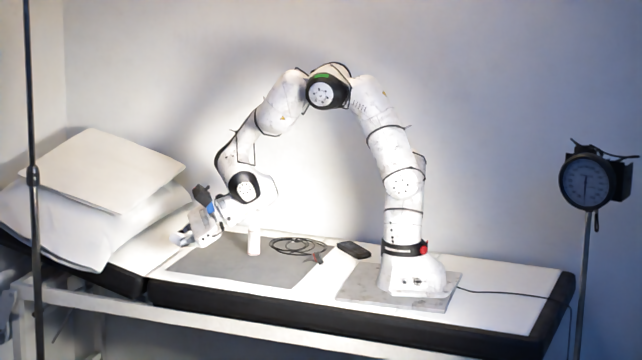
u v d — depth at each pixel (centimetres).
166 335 465.0
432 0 401.4
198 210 402.3
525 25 393.9
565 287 394.1
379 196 424.1
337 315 373.8
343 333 375.6
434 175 416.0
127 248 407.6
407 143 373.1
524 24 393.9
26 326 427.6
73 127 455.3
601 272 406.2
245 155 394.6
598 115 393.7
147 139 446.8
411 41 407.0
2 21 411.2
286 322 380.1
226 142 437.2
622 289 405.4
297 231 437.1
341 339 377.7
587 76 391.8
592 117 394.5
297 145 429.0
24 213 399.8
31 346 450.9
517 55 397.1
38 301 395.6
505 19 395.4
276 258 410.8
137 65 440.7
